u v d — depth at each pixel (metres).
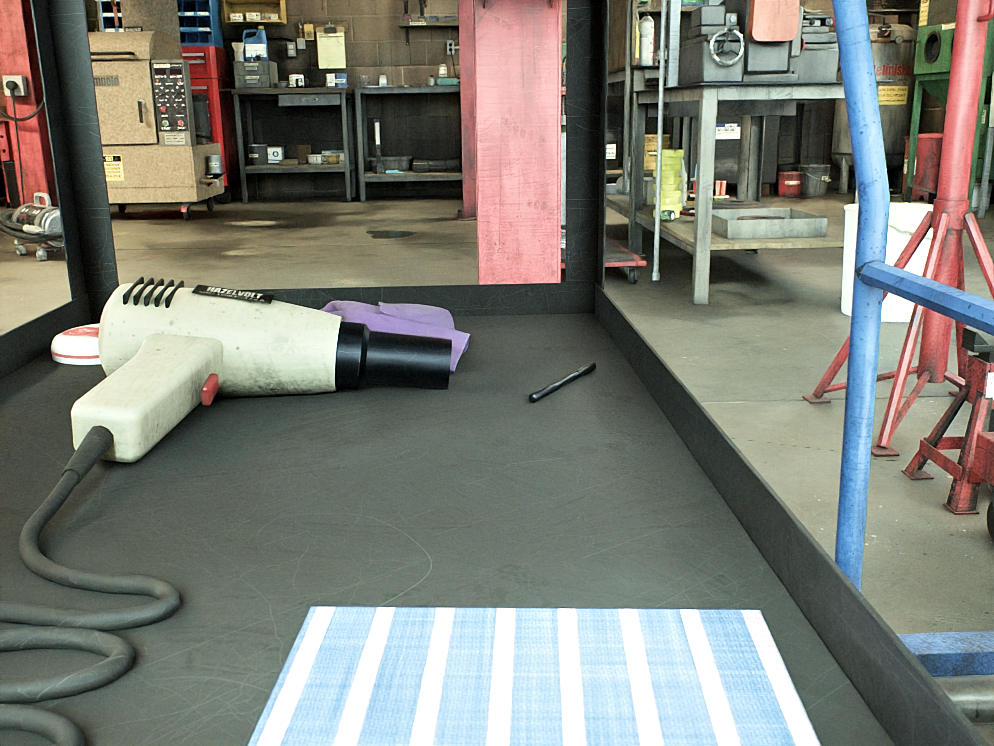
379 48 7.917
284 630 0.371
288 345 0.646
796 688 0.329
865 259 0.792
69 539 0.454
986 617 1.329
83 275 0.914
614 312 0.822
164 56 6.537
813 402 2.300
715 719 0.310
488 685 0.331
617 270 4.252
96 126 0.879
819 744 0.297
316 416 0.633
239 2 7.698
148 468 0.544
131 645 0.362
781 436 2.073
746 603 0.386
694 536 0.447
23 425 0.624
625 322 0.769
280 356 0.645
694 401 0.550
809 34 3.704
